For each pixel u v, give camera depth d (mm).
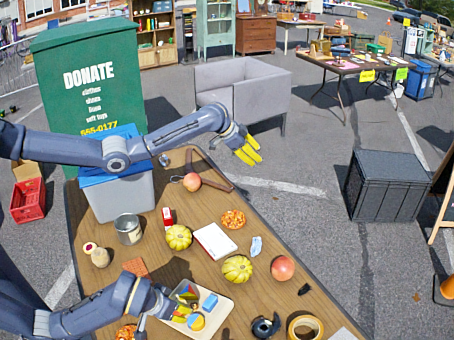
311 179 2600
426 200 2311
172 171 1460
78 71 1769
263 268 1000
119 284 526
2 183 2546
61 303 1562
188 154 1555
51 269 1772
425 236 1969
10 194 2408
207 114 955
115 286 522
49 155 805
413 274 1699
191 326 780
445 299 1454
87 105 1928
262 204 2352
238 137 1010
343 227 2121
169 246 1083
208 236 1109
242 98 2598
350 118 3606
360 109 3852
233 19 5307
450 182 1683
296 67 5323
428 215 2155
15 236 1984
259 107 2766
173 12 4816
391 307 1520
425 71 3968
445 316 1367
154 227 1160
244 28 5430
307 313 844
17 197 2253
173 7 4750
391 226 2093
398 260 1818
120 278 536
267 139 3154
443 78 5850
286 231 2115
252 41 5669
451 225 1797
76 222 1166
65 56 1668
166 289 651
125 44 1832
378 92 4468
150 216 1209
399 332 1363
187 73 4985
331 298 882
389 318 1458
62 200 2369
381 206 2049
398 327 1393
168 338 781
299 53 3357
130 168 1102
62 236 2034
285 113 3046
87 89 1868
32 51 1517
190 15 5026
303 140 3141
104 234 1120
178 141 970
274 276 934
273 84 2724
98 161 896
